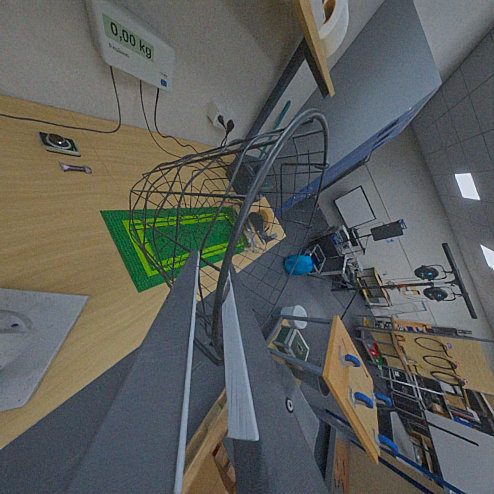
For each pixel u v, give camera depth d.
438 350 2.865
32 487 0.596
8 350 0.220
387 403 1.064
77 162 0.384
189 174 0.630
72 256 0.327
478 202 2.369
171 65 0.406
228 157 0.875
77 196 0.363
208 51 0.454
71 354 0.286
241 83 0.594
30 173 0.322
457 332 4.440
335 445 1.702
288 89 0.742
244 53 0.508
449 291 4.207
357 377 1.073
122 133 0.488
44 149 0.349
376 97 0.712
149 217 0.461
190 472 0.828
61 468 0.648
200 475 0.833
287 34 0.523
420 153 3.445
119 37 0.322
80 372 0.287
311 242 3.531
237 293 0.066
